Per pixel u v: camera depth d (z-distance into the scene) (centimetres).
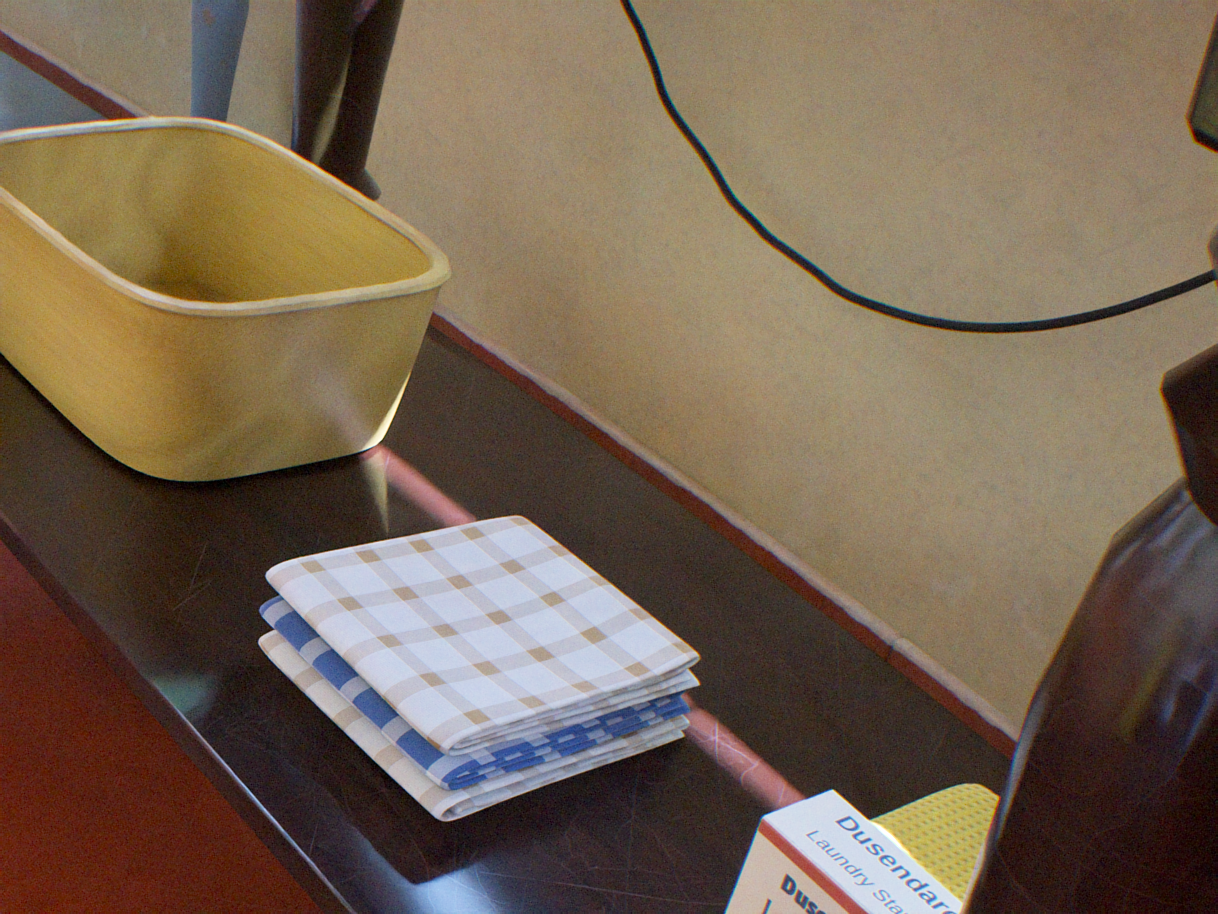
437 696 79.9
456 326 145.3
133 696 119.4
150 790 111.8
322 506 101.4
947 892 58.7
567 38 125.9
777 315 115.6
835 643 95.1
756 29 109.8
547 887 77.1
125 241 120.5
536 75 130.1
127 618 90.8
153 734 116.3
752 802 83.1
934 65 98.2
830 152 107.5
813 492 117.0
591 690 81.6
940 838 80.2
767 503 121.1
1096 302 92.9
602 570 98.7
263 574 95.1
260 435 100.5
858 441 112.2
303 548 97.6
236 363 95.7
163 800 111.1
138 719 117.4
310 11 115.6
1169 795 37.4
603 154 126.2
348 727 83.8
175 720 85.1
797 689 91.1
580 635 85.5
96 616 90.7
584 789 82.8
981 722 107.1
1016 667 104.9
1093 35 87.7
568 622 86.3
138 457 101.2
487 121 136.6
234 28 146.3
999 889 43.2
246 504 100.9
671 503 105.8
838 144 106.7
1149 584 37.2
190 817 110.0
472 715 79.0
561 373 137.1
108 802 110.5
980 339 101.2
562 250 133.1
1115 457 94.5
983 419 102.6
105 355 98.6
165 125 117.3
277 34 158.4
